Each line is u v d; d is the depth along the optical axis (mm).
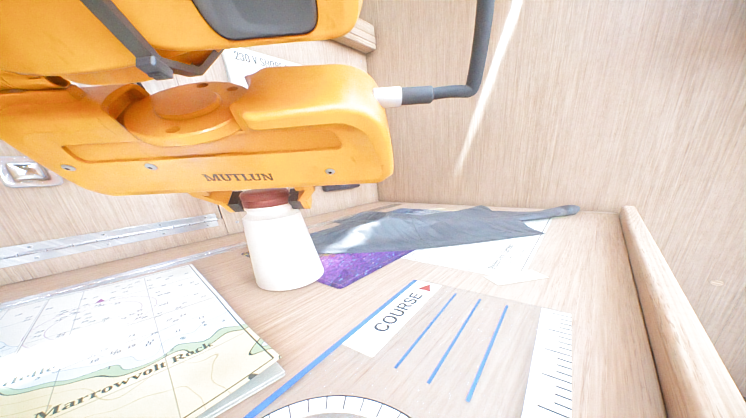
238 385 113
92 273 292
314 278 229
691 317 128
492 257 263
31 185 273
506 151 489
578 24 374
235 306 199
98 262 323
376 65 589
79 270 305
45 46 68
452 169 566
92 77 87
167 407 109
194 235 398
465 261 257
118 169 150
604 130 397
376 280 228
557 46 396
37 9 61
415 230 348
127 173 154
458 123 524
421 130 578
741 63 305
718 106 326
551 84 416
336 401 108
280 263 210
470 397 108
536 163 466
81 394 119
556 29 390
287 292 216
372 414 101
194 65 94
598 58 374
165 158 144
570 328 146
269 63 426
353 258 283
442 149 564
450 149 553
